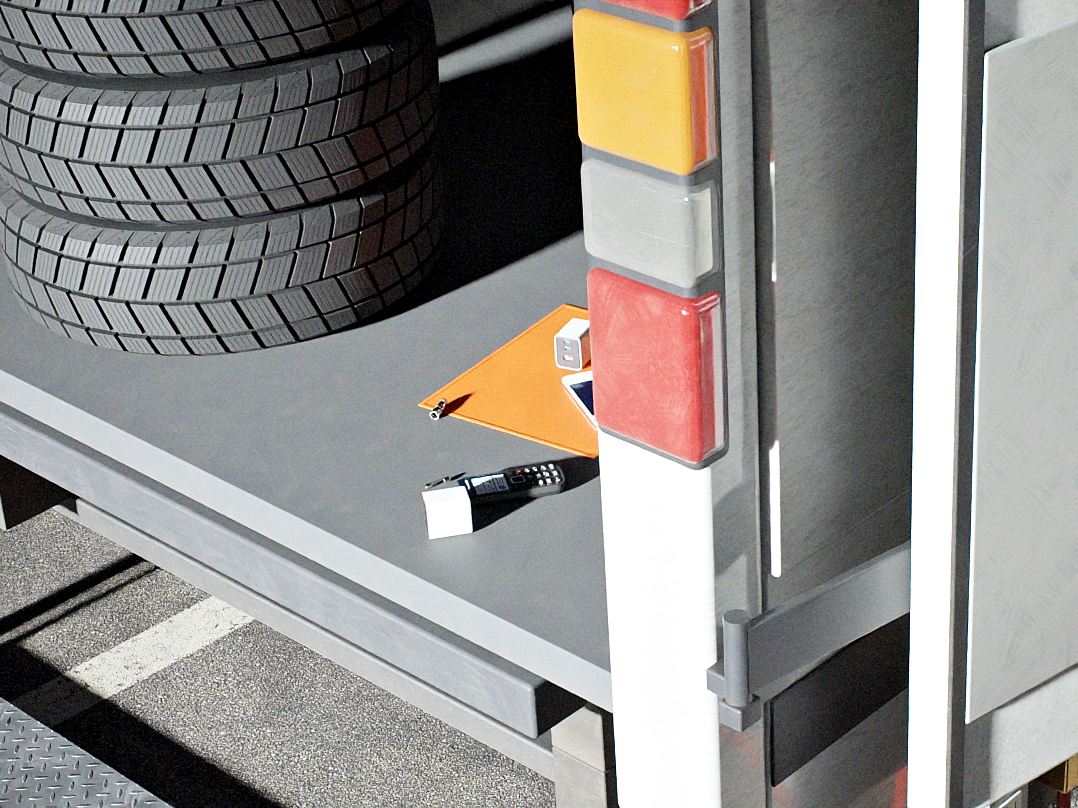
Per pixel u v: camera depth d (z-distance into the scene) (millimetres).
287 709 3553
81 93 3005
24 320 3301
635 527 2207
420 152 3269
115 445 3044
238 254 3080
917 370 2122
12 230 3216
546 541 2740
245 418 3028
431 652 2691
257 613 3359
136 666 3671
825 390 2208
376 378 3098
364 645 2781
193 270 3082
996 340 2094
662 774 2320
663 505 2168
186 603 3813
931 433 2135
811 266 2135
